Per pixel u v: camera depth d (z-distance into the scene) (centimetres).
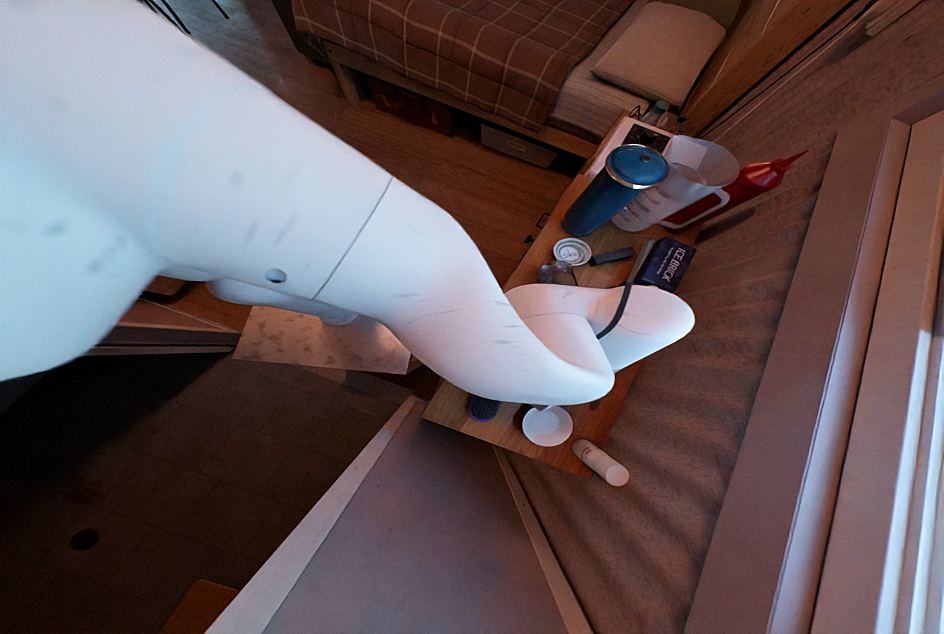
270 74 153.3
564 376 11.5
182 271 23.2
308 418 114.0
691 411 40.1
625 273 58.4
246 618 21.6
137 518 100.4
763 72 80.3
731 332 41.9
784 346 32.7
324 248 7.5
